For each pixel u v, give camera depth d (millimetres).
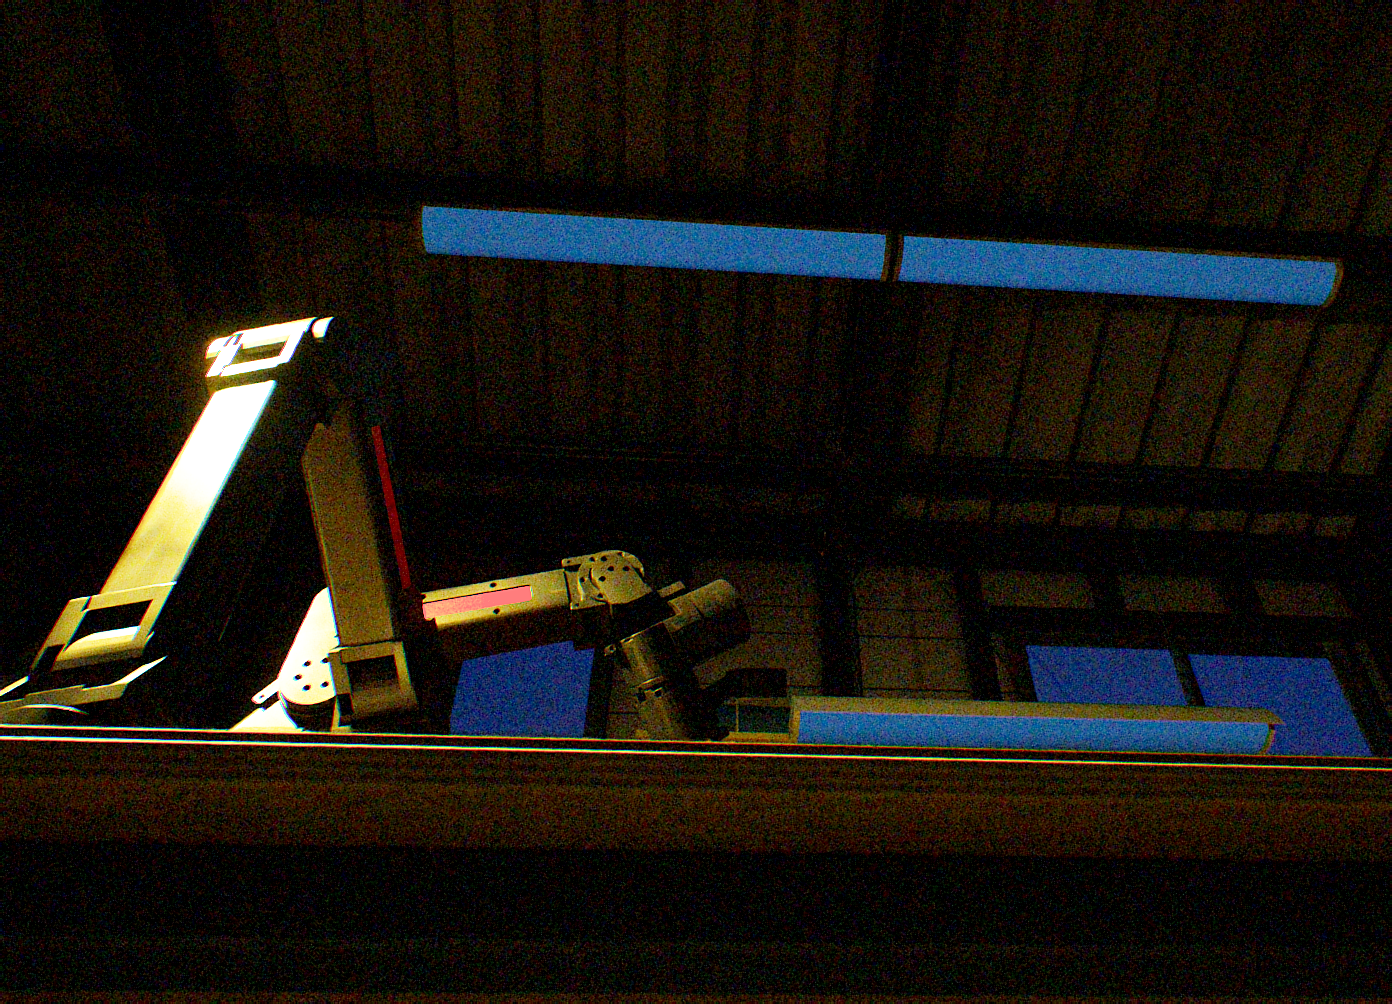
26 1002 538
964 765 473
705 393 4100
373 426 864
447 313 3961
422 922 444
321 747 452
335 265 3778
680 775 458
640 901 458
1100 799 468
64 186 3064
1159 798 470
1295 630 4217
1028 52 3601
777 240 3137
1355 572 4383
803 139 3637
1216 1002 585
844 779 463
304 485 4217
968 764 474
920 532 4363
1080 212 3860
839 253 3163
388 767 448
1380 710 3992
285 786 440
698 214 3638
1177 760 486
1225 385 4274
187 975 444
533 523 4214
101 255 3720
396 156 3600
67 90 3448
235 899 444
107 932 430
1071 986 478
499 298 3869
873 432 4296
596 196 3621
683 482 4170
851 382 3649
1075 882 482
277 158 3656
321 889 450
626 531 4227
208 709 618
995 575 4368
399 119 3540
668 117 3594
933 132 3719
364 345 837
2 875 443
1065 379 4144
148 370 3994
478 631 1013
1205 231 3813
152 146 3026
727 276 3868
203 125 3346
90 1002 541
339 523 851
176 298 3810
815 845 479
